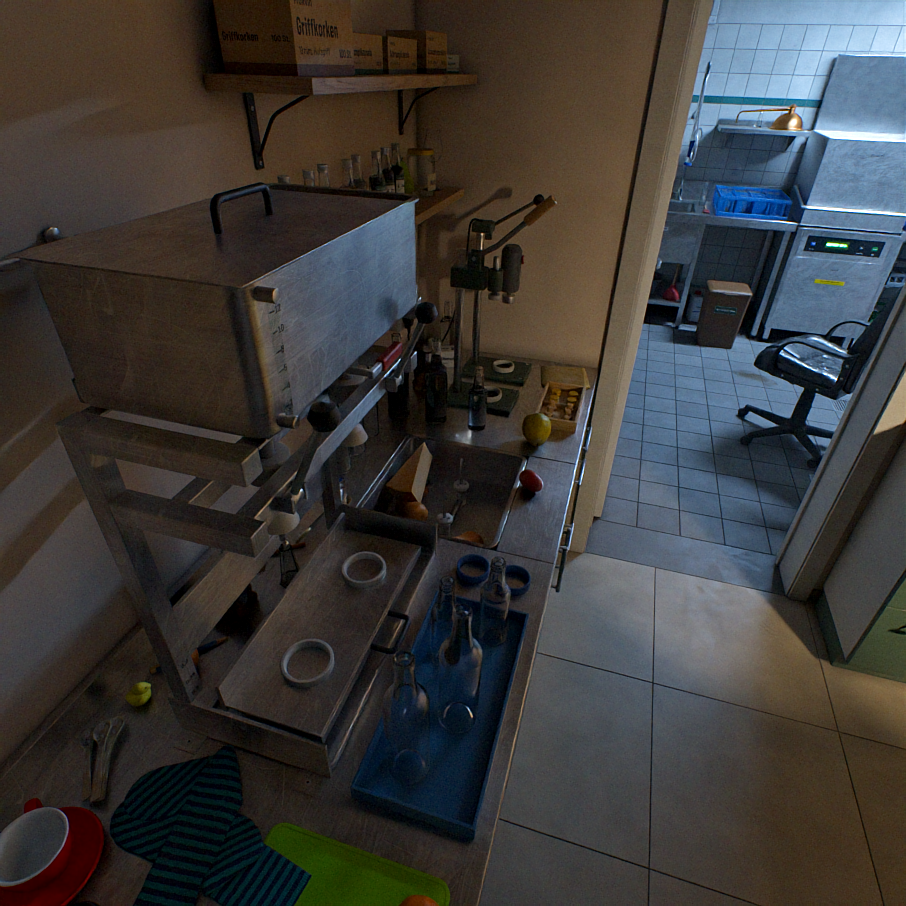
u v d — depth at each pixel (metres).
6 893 0.735
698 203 4.754
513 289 1.848
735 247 4.984
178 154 0.927
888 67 4.027
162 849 0.782
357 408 0.846
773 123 4.312
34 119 0.702
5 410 0.734
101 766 0.857
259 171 1.129
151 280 0.497
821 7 4.025
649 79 1.594
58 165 0.741
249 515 0.635
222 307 0.498
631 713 1.943
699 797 1.723
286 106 1.044
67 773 0.869
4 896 0.732
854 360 2.767
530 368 2.075
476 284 1.649
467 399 1.842
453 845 0.802
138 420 0.949
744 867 1.574
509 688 0.973
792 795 1.735
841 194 3.989
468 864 0.783
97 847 0.775
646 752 1.833
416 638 1.052
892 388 1.843
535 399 1.883
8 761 0.823
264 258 0.542
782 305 4.448
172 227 0.632
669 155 1.894
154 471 1.005
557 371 2.032
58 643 0.878
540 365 2.098
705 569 2.514
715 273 5.143
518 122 1.743
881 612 1.856
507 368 2.002
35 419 0.775
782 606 2.350
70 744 0.906
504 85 1.702
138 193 0.867
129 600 1.004
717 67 4.364
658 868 1.567
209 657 1.043
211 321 0.510
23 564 0.797
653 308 5.253
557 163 1.773
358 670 0.980
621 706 1.963
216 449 0.565
